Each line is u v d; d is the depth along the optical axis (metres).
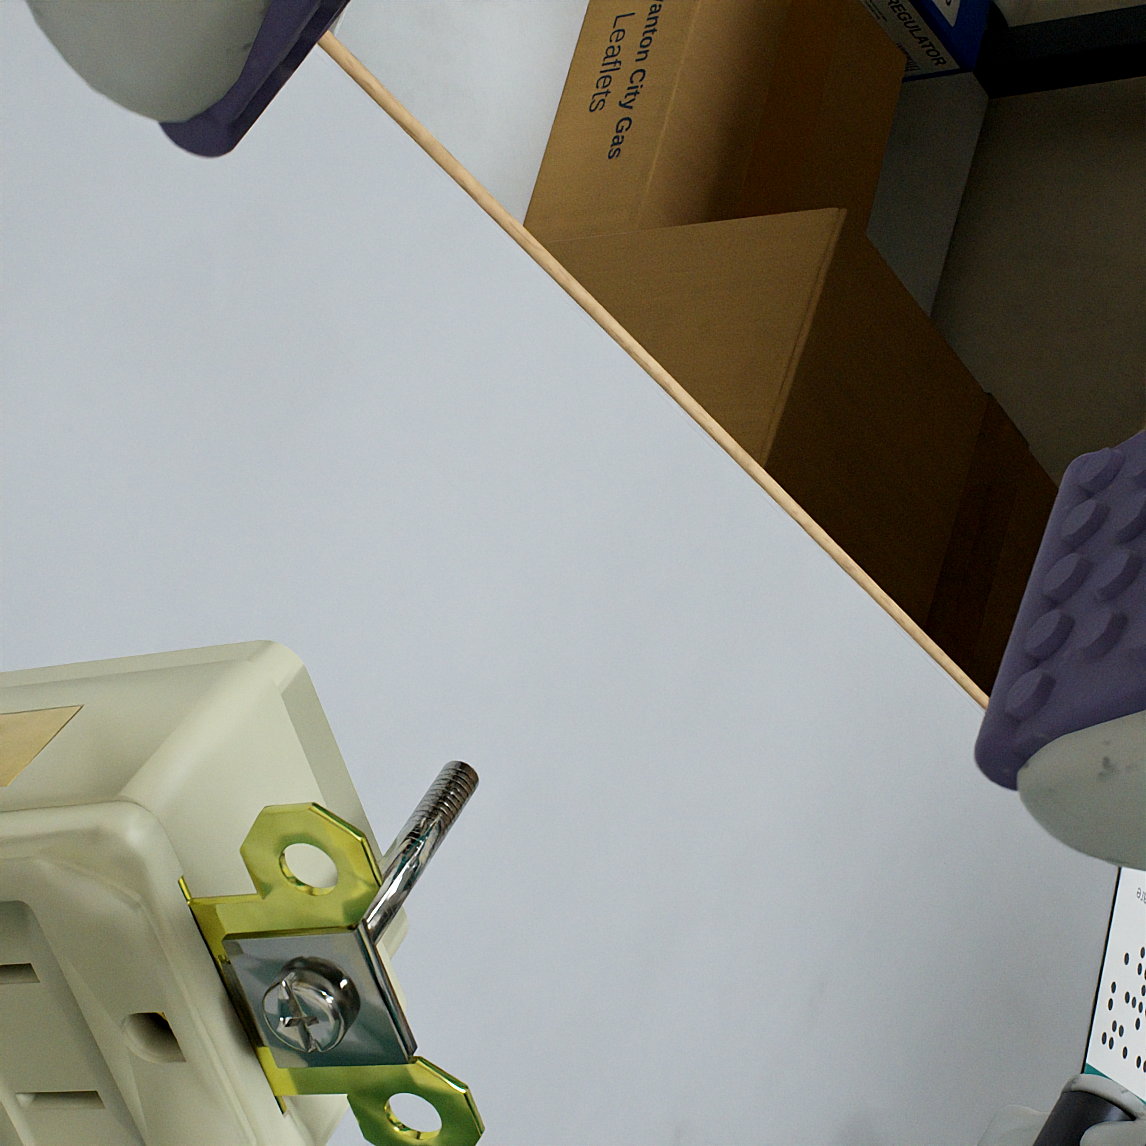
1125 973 0.493
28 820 0.172
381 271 0.311
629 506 0.355
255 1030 0.175
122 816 0.169
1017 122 1.666
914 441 1.067
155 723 0.180
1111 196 1.580
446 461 0.321
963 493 1.104
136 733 0.179
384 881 0.182
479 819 0.326
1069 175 1.611
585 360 0.347
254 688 0.184
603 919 0.349
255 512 0.292
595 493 0.348
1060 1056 0.470
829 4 1.316
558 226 1.201
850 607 0.407
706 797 0.371
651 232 1.086
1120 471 0.122
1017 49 1.601
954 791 0.436
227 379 0.288
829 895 0.400
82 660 0.269
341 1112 0.188
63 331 0.268
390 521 0.312
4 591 0.261
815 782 0.397
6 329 0.261
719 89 1.227
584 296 0.348
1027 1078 0.458
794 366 0.988
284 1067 0.176
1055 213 1.601
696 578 0.369
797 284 1.012
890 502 1.049
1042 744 0.111
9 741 0.186
